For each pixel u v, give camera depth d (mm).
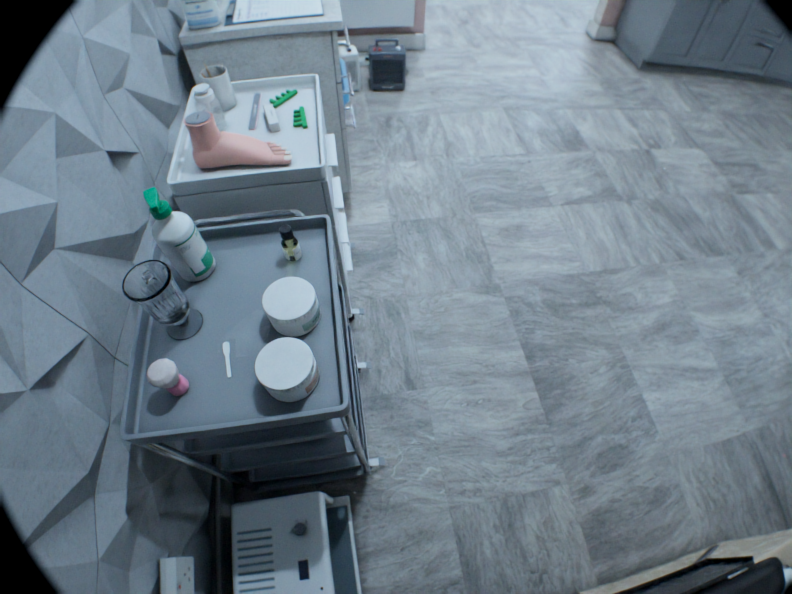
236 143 883
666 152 2336
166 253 678
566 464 1358
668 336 1650
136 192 932
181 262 697
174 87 1205
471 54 2791
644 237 1941
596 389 1509
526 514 1268
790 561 828
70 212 676
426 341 1574
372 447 1354
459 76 2612
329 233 797
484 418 1428
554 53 2902
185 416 622
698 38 2627
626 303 1726
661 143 2382
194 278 742
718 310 1738
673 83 2834
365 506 1256
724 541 1200
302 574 939
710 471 1360
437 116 2351
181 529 912
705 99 2758
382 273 1732
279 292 680
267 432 831
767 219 2100
